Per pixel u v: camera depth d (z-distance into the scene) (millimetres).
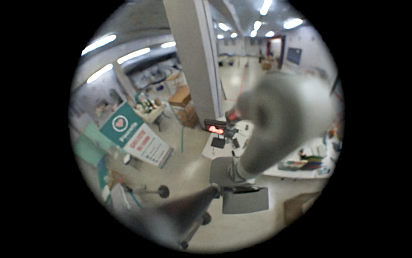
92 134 1171
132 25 1330
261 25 3632
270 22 2578
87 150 898
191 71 1097
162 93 4852
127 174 1397
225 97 2996
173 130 2423
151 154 1362
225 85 3968
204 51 815
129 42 2409
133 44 2685
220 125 785
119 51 2161
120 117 781
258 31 5939
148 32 2713
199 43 754
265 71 5098
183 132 2307
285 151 51
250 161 144
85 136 880
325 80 1180
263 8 1349
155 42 3899
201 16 541
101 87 3465
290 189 702
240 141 1083
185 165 1610
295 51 3150
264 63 4676
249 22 3616
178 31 689
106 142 1730
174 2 372
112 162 1639
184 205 59
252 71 5223
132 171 1486
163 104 2267
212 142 1150
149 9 989
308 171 431
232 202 198
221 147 1069
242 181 317
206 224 659
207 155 1030
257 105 88
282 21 1864
